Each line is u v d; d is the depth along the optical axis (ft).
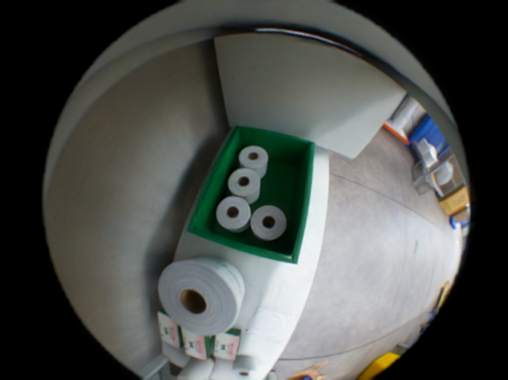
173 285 0.864
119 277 0.665
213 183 1.361
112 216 0.657
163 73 0.615
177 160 1.410
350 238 2.141
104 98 0.252
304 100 1.228
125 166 0.719
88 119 0.210
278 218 1.361
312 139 1.770
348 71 0.654
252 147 1.684
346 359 0.898
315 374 0.774
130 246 0.878
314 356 1.180
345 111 1.129
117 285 0.608
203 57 0.894
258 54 0.795
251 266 1.505
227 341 0.953
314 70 0.821
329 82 0.885
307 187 1.290
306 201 1.235
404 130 3.582
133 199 0.889
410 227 2.092
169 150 1.216
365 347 0.941
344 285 1.820
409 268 1.655
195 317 0.764
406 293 1.356
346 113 1.147
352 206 2.368
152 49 0.240
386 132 3.534
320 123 1.457
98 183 0.478
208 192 1.300
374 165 2.779
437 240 1.653
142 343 0.546
